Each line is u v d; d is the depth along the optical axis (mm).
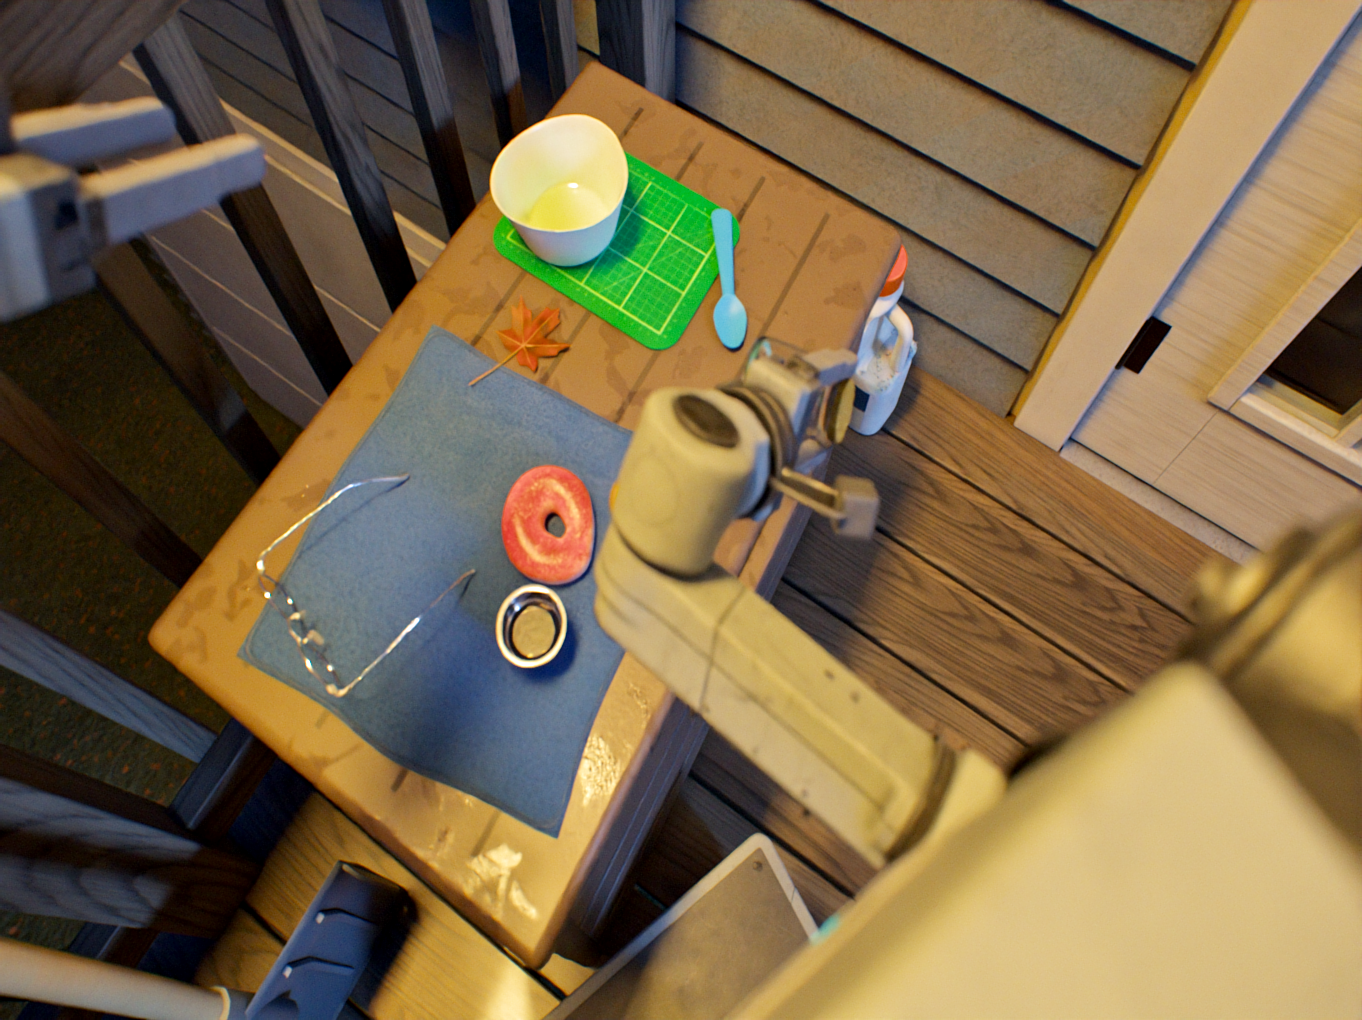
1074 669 1322
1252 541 1395
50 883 819
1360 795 153
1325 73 897
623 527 457
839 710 455
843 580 1364
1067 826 130
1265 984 123
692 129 984
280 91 2173
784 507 819
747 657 454
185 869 1005
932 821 432
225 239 3119
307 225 2590
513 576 766
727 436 451
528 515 760
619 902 1039
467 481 800
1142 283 1151
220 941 1134
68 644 826
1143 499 1439
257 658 728
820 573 1367
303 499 788
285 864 1172
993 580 1373
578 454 815
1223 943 125
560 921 664
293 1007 943
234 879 1111
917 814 433
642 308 881
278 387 4222
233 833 1185
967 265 1317
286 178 2439
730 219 923
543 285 891
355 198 930
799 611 1341
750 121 1355
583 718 720
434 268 895
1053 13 990
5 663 753
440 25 1623
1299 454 1232
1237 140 960
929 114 1167
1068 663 1325
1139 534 1415
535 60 1545
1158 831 130
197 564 915
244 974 1120
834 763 449
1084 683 1314
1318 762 159
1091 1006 121
